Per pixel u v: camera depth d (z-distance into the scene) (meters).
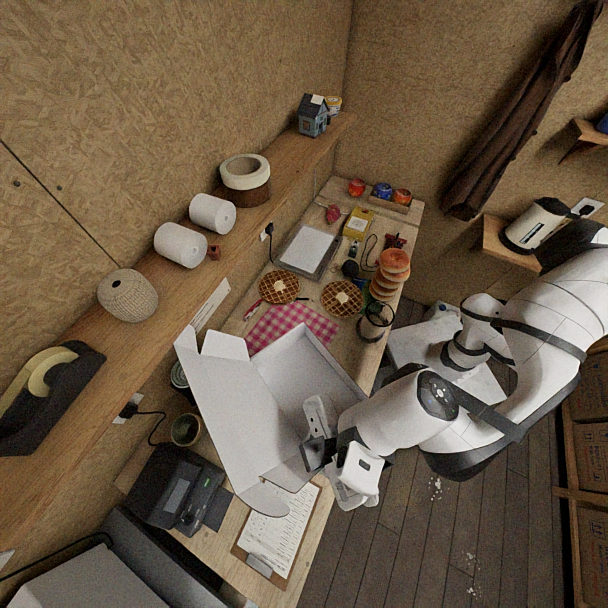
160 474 0.544
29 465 0.275
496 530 1.174
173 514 0.520
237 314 0.933
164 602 0.551
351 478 0.318
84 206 0.340
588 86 0.714
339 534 1.193
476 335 0.666
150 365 0.353
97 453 0.544
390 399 0.317
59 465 0.276
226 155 0.576
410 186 1.287
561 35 0.622
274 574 0.530
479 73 0.825
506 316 0.348
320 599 1.055
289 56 0.634
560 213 0.858
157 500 0.514
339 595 1.061
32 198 0.281
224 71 0.467
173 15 0.339
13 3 0.206
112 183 0.364
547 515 1.195
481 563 1.105
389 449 0.329
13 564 0.428
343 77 1.034
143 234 0.453
